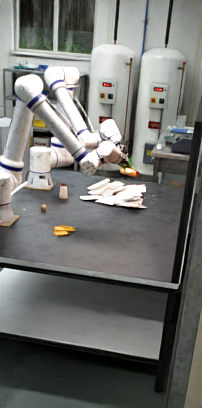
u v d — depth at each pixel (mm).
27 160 5734
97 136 3466
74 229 3081
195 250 1413
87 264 2631
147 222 3304
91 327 2944
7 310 3057
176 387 1618
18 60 7138
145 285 2543
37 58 7073
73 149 2912
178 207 3650
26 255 2683
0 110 7485
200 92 6818
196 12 6447
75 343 2781
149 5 6523
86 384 2820
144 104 6442
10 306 3104
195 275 1444
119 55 6242
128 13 6609
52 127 2877
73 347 2803
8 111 7466
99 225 3189
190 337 1531
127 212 3466
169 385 1677
